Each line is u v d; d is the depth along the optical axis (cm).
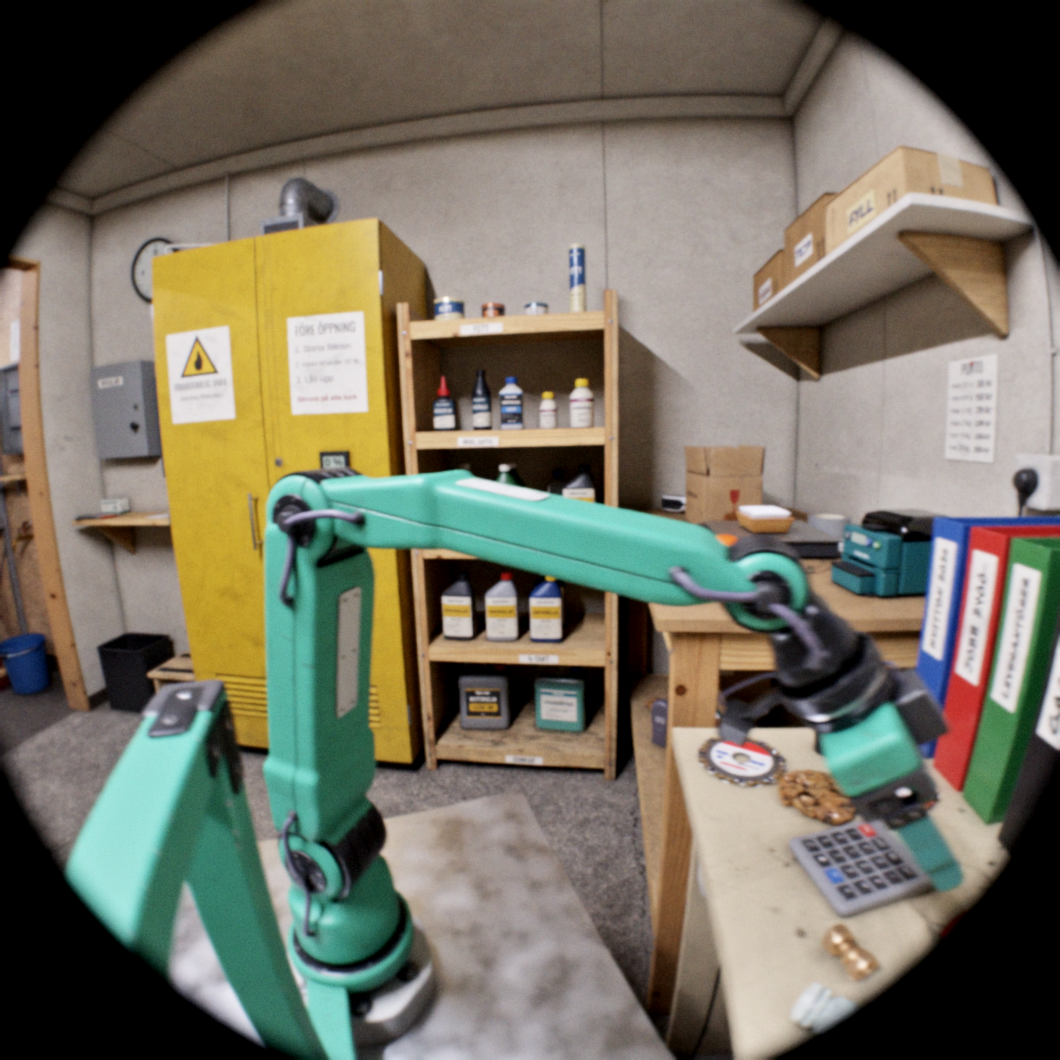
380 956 47.2
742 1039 29.9
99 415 210.8
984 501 87.3
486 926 61.4
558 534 32.6
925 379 105.1
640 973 102.5
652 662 205.0
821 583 90.5
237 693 179.7
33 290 181.0
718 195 173.8
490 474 201.0
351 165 188.0
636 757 153.3
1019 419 77.1
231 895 22.4
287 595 39.8
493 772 179.2
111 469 223.9
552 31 134.4
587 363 189.5
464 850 74.9
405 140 183.1
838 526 128.0
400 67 148.0
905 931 36.4
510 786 171.4
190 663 214.5
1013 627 46.5
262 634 174.2
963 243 76.1
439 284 191.6
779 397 182.6
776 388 182.3
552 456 196.7
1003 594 49.1
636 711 170.1
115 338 213.0
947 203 66.2
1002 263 75.4
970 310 87.9
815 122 146.8
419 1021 48.2
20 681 218.3
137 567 230.5
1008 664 46.9
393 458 161.3
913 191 73.1
